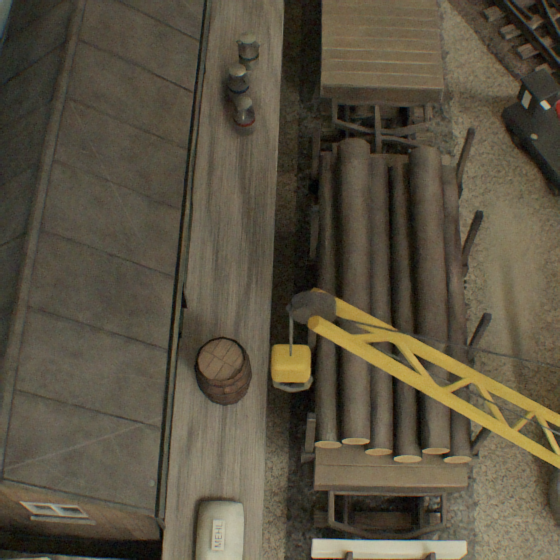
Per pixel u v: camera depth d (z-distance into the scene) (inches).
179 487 21.26
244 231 24.28
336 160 23.49
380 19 26.79
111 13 19.93
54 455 15.63
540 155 26.58
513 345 24.67
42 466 15.41
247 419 21.99
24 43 20.66
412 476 20.70
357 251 21.76
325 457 20.92
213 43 27.20
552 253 25.92
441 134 27.64
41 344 16.19
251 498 21.14
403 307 21.76
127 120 19.21
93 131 18.53
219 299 23.41
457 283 22.03
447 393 14.62
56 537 21.82
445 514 21.05
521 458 23.26
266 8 27.84
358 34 26.52
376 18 26.81
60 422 15.92
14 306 16.12
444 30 29.62
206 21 21.90
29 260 16.50
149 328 17.84
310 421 18.84
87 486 15.84
